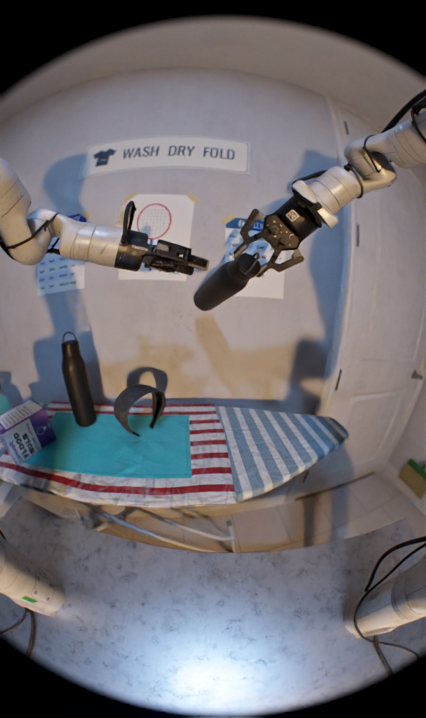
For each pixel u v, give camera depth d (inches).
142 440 19.62
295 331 29.67
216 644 4.30
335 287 28.26
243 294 26.50
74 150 13.64
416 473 37.61
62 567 6.99
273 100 14.32
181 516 40.53
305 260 26.13
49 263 19.83
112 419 22.35
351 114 14.91
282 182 21.41
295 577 9.01
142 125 14.50
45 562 6.63
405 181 21.78
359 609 4.41
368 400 38.34
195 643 4.27
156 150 16.98
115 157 16.14
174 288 24.80
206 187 20.55
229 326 27.78
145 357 27.22
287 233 12.34
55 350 24.20
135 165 17.41
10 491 19.37
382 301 30.67
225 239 23.61
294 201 10.35
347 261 26.29
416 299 32.07
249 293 26.58
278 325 28.90
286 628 5.17
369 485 47.44
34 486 10.86
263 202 22.34
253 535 36.85
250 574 9.59
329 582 8.04
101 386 27.42
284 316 28.58
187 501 13.40
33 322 22.01
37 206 15.91
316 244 25.46
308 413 35.75
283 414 26.25
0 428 11.10
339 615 5.18
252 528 38.70
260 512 43.12
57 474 12.99
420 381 40.56
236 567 10.17
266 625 5.61
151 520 38.55
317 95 13.05
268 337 29.28
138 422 22.52
